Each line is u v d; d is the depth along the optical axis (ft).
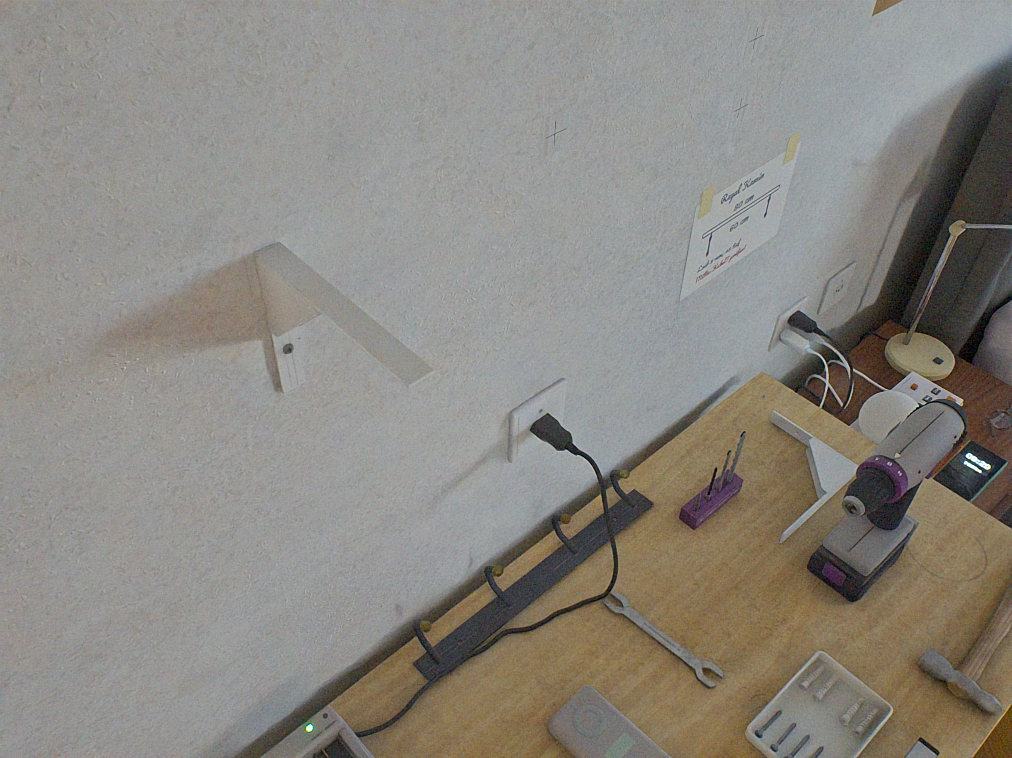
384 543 3.344
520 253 2.959
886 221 5.889
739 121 3.476
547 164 2.807
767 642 3.758
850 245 5.674
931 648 3.763
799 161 4.024
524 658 3.678
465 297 2.882
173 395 2.274
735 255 4.087
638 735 3.381
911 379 5.804
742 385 5.063
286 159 2.126
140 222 1.955
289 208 2.209
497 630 3.763
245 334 2.329
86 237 1.890
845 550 3.835
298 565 3.041
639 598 3.887
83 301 1.964
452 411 3.183
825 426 4.622
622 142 3.020
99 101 1.760
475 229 2.736
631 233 3.371
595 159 2.966
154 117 1.851
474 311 2.955
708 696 3.586
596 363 3.732
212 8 1.814
